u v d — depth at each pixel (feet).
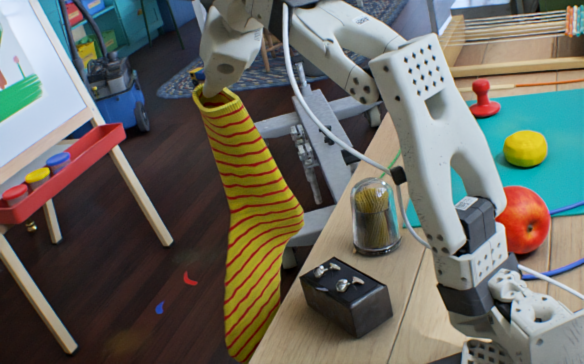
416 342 2.047
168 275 7.553
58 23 15.167
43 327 7.165
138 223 8.876
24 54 6.867
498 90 3.610
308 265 2.561
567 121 3.079
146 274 7.680
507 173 2.793
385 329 2.136
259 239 2.484
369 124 9.903
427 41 1.506
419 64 1.489
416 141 1.486
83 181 10.655
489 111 3.296
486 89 3.277
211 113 2.096
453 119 1.544
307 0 1.612
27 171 7.170
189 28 19.005
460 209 1.598
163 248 8.127
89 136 7.364
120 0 17.318
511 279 1.600
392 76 1.462
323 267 2.291
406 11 15.182
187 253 7.890
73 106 7.307
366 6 16.368
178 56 16.378
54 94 7.114
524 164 2.768
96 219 9.289
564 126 3.042
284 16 1.584
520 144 2.768
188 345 6.350
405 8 15.440
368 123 10.015
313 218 6.905
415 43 1.489
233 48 1.897
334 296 2.147
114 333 6.785
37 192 6.244
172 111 12.684
